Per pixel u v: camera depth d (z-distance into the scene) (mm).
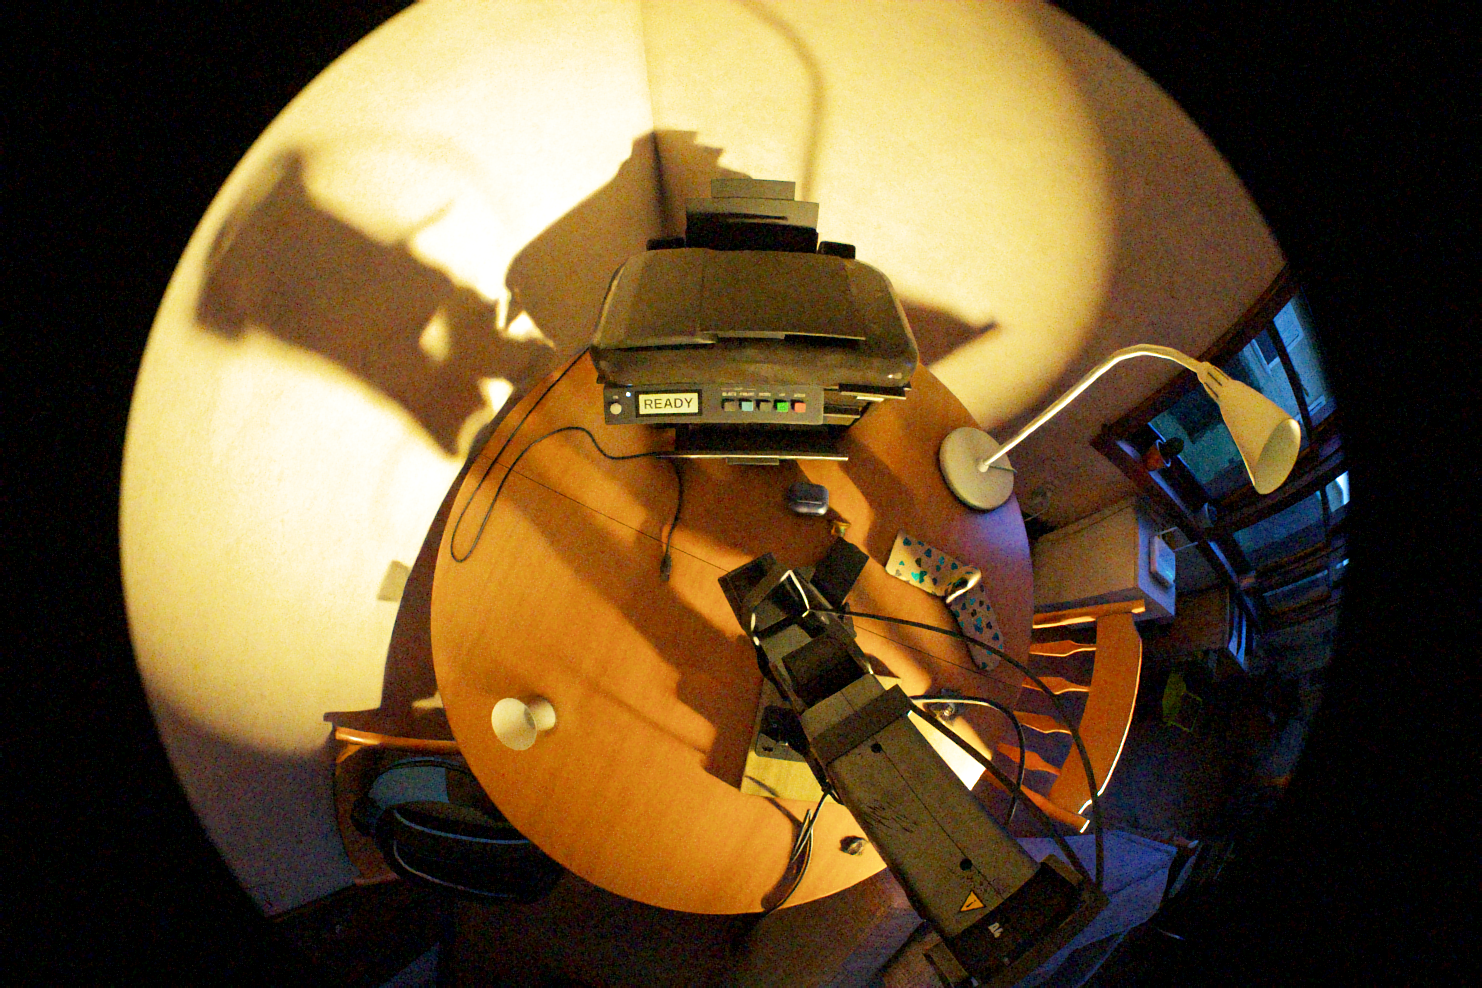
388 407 370
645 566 522
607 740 445
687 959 754
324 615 328
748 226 486
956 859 105
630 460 572
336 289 198
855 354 393
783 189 429
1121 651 406
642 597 508
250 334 103
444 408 480
